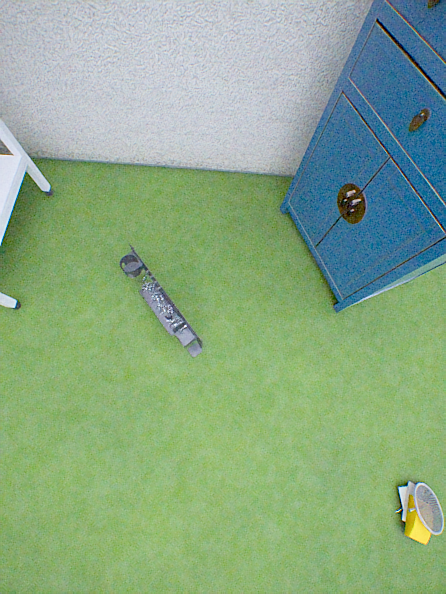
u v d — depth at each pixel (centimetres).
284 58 89.2
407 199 69.2
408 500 95.7
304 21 79.8
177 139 121.1
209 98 102.9
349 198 87.7
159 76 96.0
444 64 52.1
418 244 70.7
